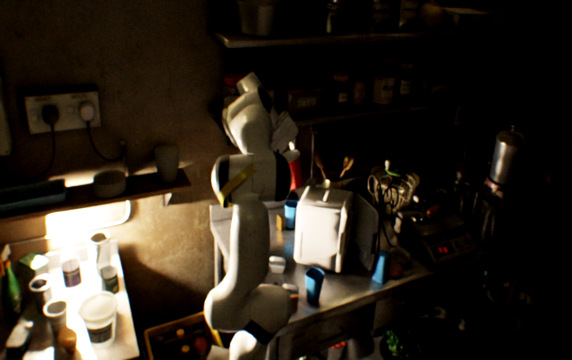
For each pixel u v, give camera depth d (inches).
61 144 67.73
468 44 94.21
